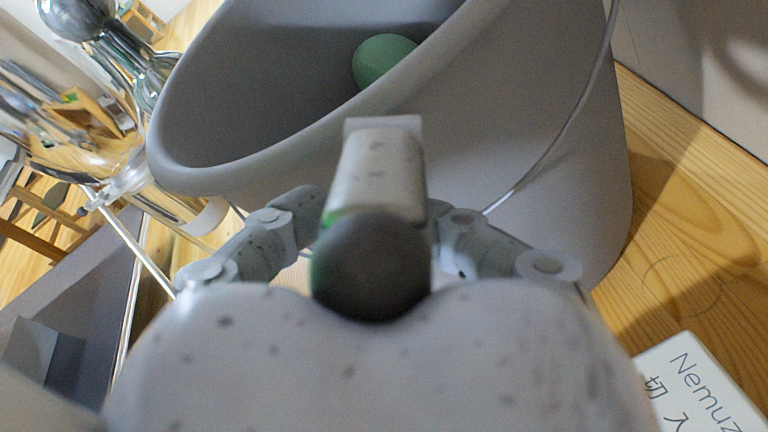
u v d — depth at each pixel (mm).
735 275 324
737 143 375
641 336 335
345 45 439
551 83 225
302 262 590
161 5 5579
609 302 360
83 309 2073
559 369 53
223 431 50
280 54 415
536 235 283
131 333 2202
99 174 1268
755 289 313
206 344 58
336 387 55
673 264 350
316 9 417
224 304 63
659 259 357
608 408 53
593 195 295
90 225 3310
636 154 416
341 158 99
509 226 268
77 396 1704
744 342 301
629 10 400
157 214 1717
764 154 350
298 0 409
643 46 418
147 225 2275
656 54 405
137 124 1285
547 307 59
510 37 198
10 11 1053
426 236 78
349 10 425
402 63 178
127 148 1272
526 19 200
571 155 260
